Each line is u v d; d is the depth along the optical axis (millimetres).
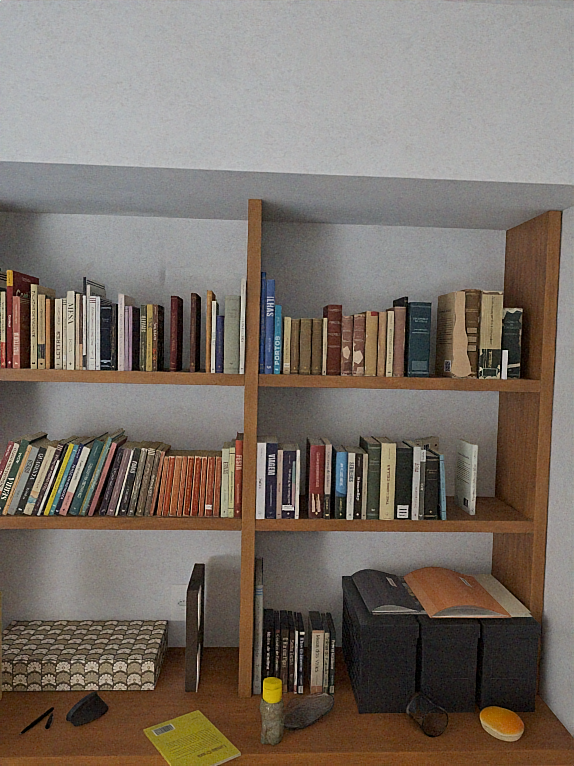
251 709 1768
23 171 1530
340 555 2141
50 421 2058
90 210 1960
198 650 1858
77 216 2025
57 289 2035
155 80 1456
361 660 1752
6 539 2072
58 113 1447
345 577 2104
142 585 2107
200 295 2062
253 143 1477
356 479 1816
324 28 1471
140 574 2104
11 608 2086
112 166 1468
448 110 1499
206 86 1463
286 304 2081
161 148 1465
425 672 1763
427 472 1830
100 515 1797
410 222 2021
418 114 1496
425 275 2102
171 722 1685
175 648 2113
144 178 1567
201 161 1472
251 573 1807
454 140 1504
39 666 1824
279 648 1850
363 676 1753
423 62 1489
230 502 1807
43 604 2091
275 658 1851
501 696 1780
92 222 2029
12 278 1732
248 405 1778
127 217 2034
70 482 1777
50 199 1823
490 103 1504
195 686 1849
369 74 1483
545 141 1517
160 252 2047
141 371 1760
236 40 1461
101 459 1781
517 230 2013
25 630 2009
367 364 1807
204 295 2063
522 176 1519
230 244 2059
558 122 1516
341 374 1806
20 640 1941
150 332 1761
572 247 1743
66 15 1436
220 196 1735
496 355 1822
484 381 1818
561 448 1781
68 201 1843
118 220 2033
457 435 2140
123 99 1454
